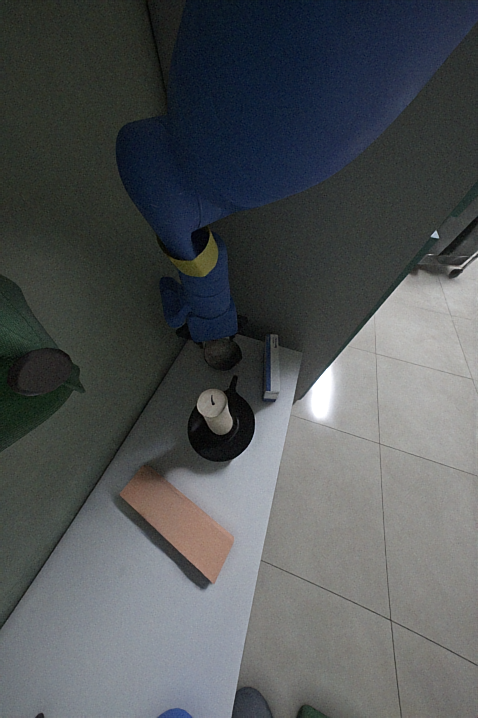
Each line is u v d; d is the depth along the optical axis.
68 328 0.230
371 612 0.695
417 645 0.668
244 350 0.517
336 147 0.066
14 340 0.066
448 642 0.677
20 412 0.119
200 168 0.100
